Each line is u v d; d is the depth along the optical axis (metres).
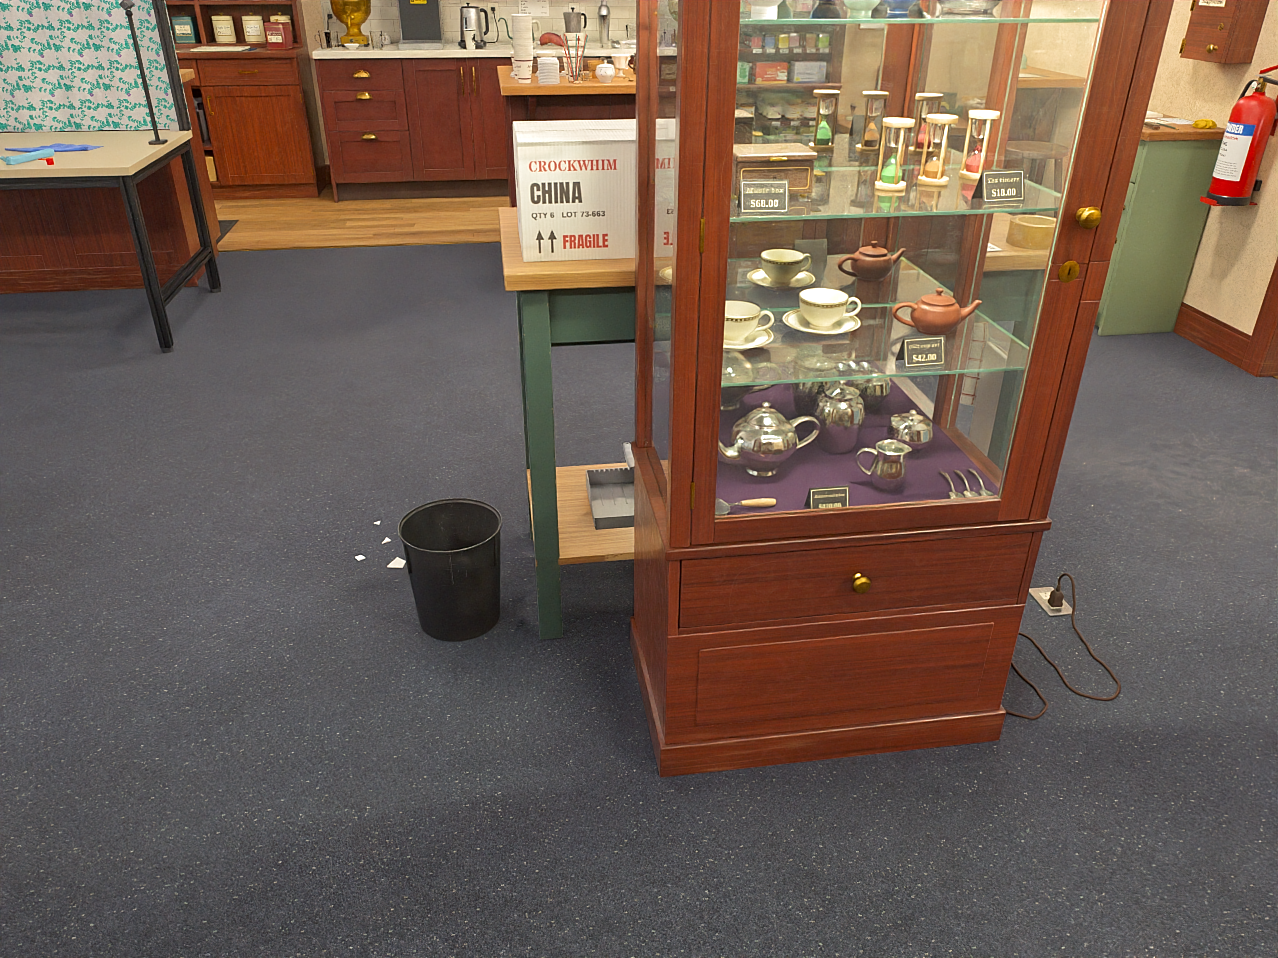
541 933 1.596
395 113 6.041
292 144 6.158
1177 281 4.044
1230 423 3.350
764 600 1.733
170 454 3.108
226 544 2.638
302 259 5.085
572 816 1.812
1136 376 3.721
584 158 1.815
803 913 1.631
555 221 1.864
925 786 1.881
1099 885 1.683
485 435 3.241
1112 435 3.262
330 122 6.003
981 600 1.811
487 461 3.075
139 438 3.209
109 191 4.422
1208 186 3.857
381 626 2.320
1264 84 3.475
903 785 1.883
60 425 3.294
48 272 4.534
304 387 3.591
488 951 1.566
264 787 1.872
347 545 2.636
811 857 1.732
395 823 1.796
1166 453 3.146
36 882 1.678
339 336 4.069
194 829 1.781
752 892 1.667
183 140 4.160
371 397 3.513
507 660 2.211
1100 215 1.437
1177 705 2.088
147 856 1.728
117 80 4.158
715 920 1.618
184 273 4.106
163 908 1.634
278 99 6.022
